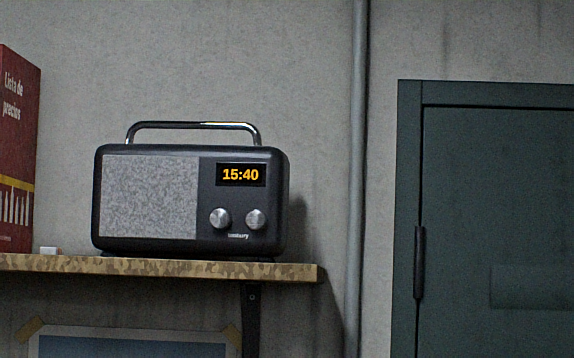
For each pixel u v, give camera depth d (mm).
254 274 1521
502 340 1721
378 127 1760
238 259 1755
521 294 1721
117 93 1790
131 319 1757
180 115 1781
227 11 1791
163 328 1752
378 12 1776
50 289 1769
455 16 1768
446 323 1728
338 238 1748
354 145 1738
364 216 1749
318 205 1755
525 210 1736
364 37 1755
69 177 1783
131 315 1757
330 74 1772
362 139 1741
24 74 1697
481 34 1763
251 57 1782
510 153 1746
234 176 1619
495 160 1746
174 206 1625
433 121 1757
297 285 1746
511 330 1721
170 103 1784
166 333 1750
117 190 1638
